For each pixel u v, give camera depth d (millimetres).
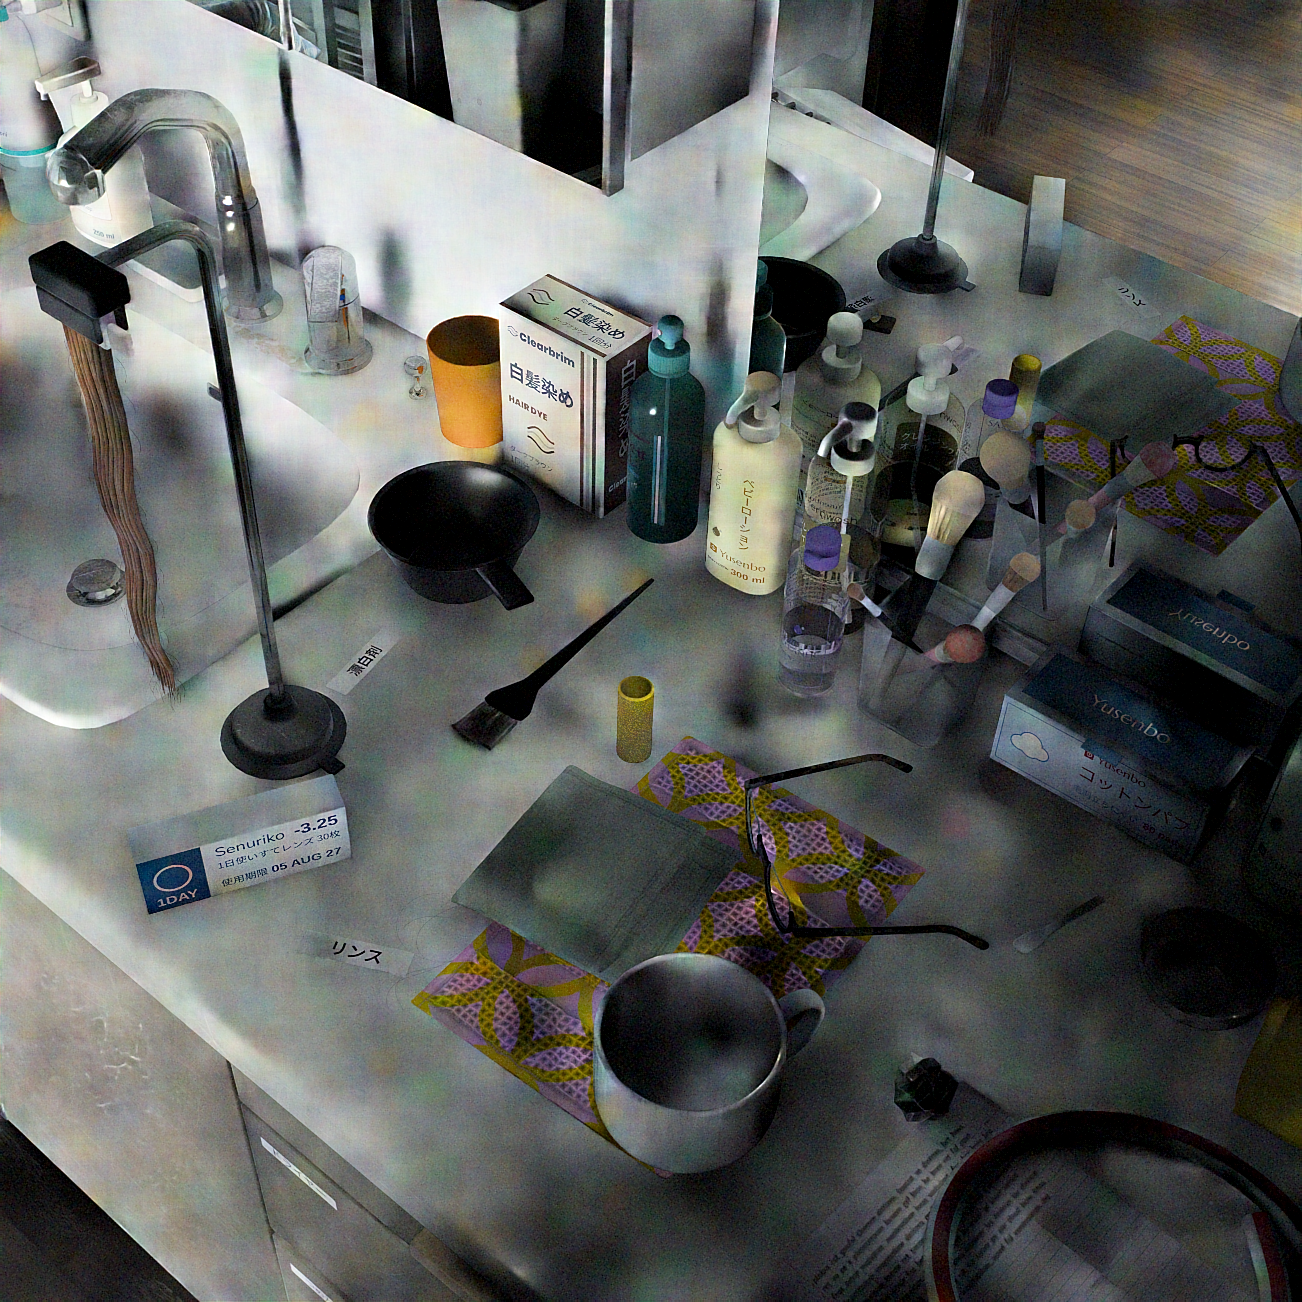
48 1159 1831
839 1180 988
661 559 1358
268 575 1319
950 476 1187
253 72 1515
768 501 1267
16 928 1366
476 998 1064
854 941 1103
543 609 1314
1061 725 1160
